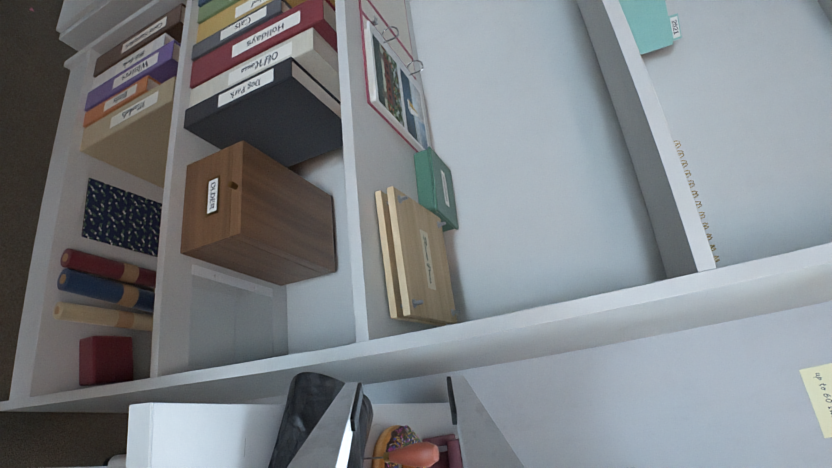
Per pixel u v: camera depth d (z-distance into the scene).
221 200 0.823
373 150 0.742
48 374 0.913
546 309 0.502
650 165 0.594
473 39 1.061
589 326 0.558
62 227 1.017
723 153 0.766
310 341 1.016
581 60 0.930
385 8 0.973
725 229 0.734
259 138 0.974
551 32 0.979
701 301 0.498
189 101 0.944
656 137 0.503
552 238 0.856
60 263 0.992
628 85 0.582
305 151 1.039
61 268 0.994
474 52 1.049
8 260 1.001
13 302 0.990
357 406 0.205
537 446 0.773
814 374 0.633
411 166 0.879
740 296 0.502
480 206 0.936
